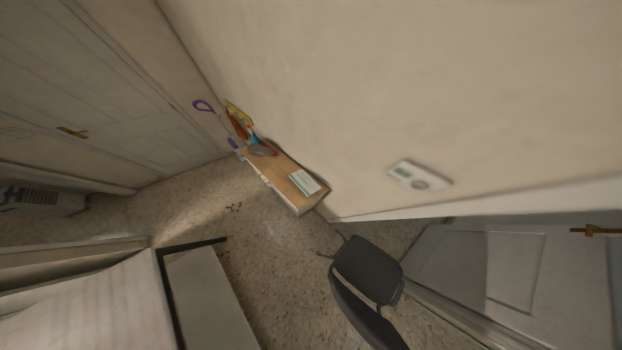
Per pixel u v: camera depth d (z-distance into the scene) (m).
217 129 1.737
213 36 0.590
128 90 1.046
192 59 1.099
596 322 0.473
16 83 0.784
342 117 0.369
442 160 0.260
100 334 0.515
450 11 0.152
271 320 1.066
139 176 1.667
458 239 1.151
